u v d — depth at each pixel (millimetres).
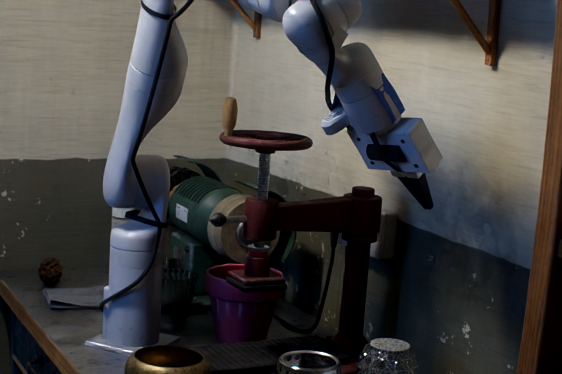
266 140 1572
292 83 2142
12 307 2071
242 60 2355
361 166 1913
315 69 2056
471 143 1615
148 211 1770
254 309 1816
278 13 1373
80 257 2317
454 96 1652
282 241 2025
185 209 2087
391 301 1834
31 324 1926
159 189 1731
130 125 1654
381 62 1841
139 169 1717
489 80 1570
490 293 1581
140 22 1583
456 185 1654
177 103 2352
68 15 2197
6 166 2200
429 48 1709
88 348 1767
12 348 2246
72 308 1986
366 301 1909
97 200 2310
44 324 1879
